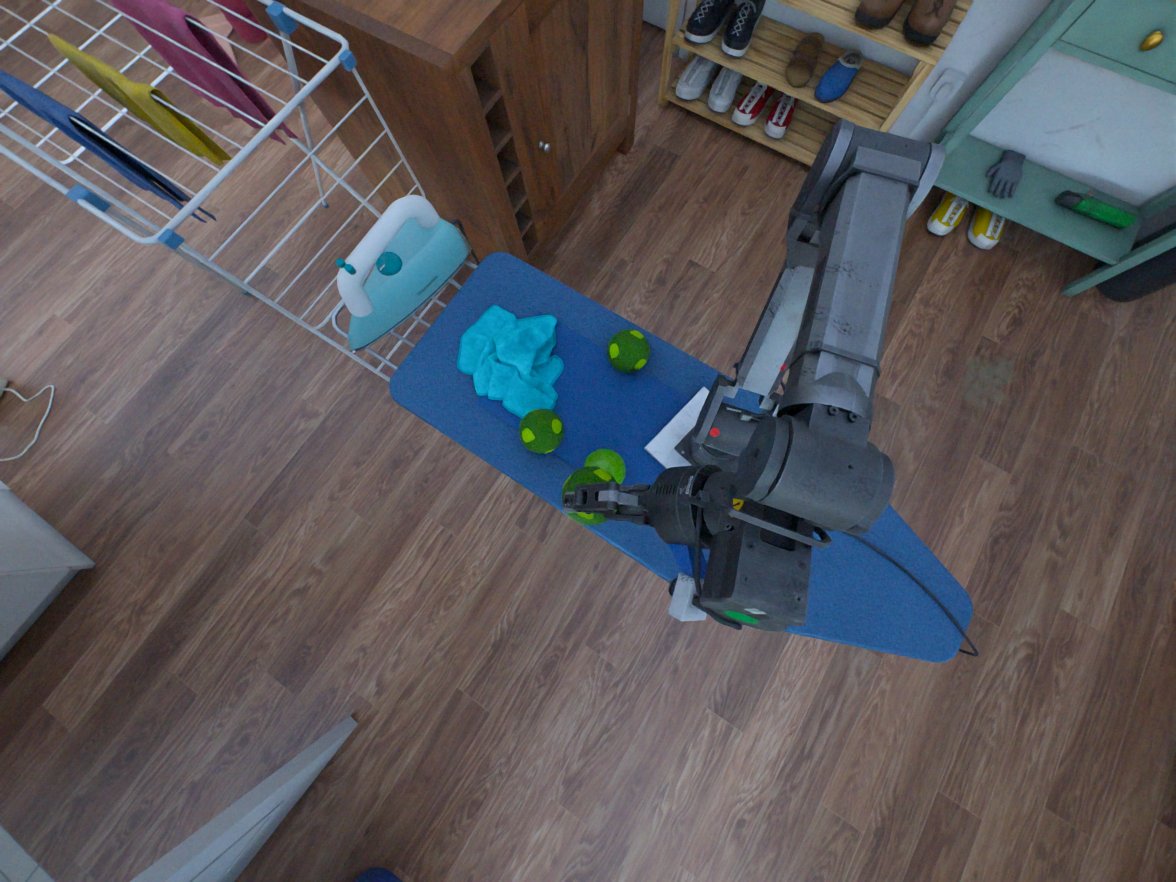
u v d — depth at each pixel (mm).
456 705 1338
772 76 1562
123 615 1426
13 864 1263
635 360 626
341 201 1810
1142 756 1263
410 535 1467
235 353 1649
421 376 689
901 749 1281
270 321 1679
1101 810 1233
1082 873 1199
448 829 1259
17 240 1800
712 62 1760
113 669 1386
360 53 928
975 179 1542
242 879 1241
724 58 1588
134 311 1704
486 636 1384
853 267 279
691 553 352
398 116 1061
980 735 1285
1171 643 1333
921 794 1253
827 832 1236
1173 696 1298
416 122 1041
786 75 1552
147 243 689
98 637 1411
